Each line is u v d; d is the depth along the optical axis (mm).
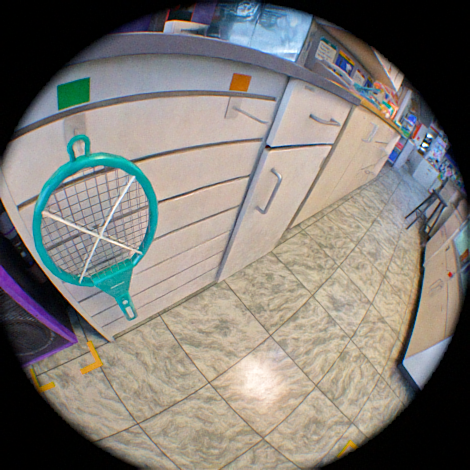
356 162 1164
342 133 722
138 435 477
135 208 349
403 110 2712
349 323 984
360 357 859
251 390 698
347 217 1619
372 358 861
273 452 518
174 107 252
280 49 274
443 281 906
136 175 236
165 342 753
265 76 291
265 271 1081
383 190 2413
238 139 385
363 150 1088
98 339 674
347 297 1093
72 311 702
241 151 419
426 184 4291
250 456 500
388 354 886
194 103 266
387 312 1085
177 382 663
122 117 214
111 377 598
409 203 2594
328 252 1286
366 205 1892
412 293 1263
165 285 639
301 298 1025
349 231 1499
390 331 994
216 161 396
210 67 228
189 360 731
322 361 825
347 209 1704
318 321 960
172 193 385
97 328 540
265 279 1051
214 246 664
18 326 309
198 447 501
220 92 282
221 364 748
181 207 431
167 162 323
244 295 969
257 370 758
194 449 491
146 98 220
